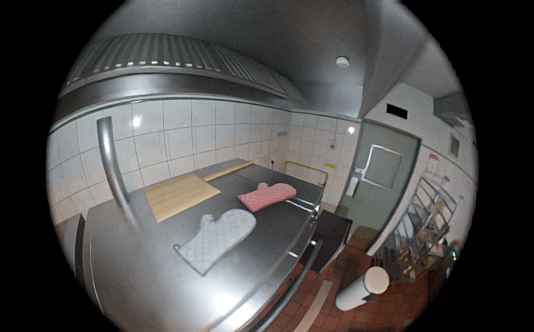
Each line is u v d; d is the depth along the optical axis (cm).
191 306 15.9
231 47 65.6
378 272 69.3
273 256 33.9
